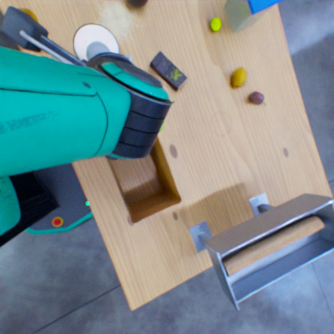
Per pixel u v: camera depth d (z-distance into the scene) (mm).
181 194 649
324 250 523
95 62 204
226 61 675
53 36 566
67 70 122
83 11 581
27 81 91
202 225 663
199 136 659
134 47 611
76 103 109
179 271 651
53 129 99
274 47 711
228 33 674
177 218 647
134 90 157
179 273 651
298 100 735
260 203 707
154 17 623
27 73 94
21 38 204
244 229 486
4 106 81
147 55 619
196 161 658
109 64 166
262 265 531
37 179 1076
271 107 713
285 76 722
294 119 733
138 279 624
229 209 686
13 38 205
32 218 842
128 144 174
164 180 562
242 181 695
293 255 539
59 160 116
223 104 675
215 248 454
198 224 660
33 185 1002
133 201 616
